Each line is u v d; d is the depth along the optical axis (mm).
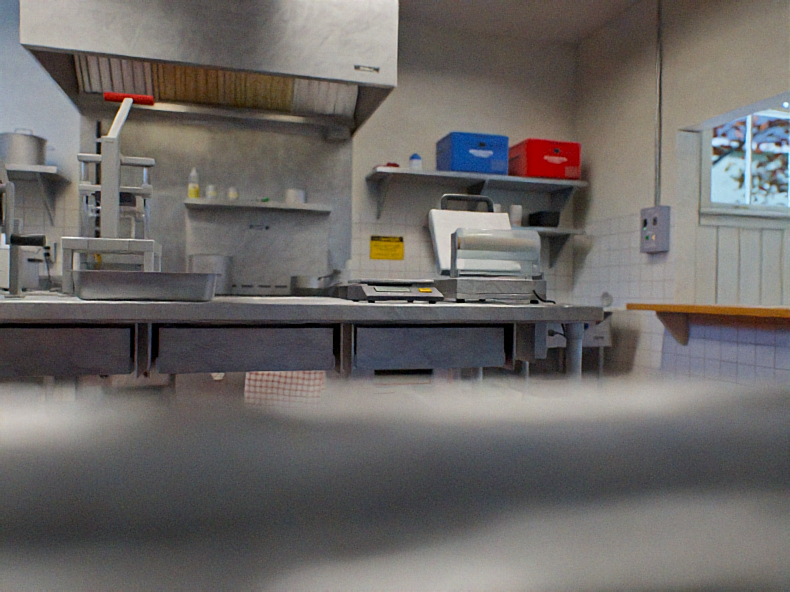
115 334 1438
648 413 178
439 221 1919
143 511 137
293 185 4057
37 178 3369
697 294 3754
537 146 4146
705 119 3368
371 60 3052
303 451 147
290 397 162
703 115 3383
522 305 1499
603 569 127
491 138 4052
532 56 4538
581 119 4557
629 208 3997
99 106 3637
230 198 3740
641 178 3884
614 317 4136
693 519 156
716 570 128
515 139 4506
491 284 1721
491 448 160
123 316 1247
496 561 130
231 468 142
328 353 1577
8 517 129
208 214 3849
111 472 135
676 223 3588
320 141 4104
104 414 144
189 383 3148
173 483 138
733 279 3828
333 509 149
